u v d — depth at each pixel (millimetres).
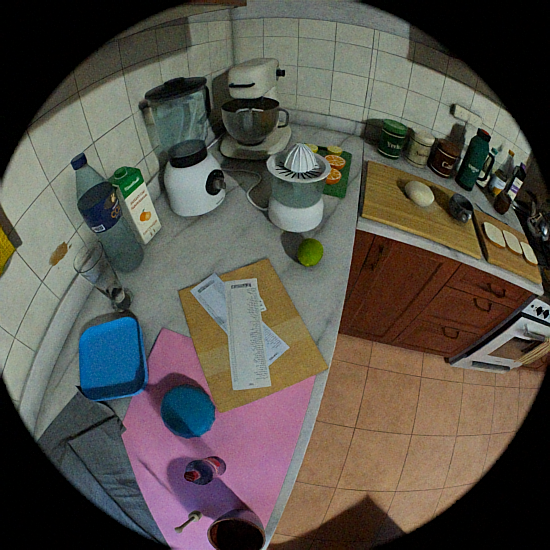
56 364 441
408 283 874
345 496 924
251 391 441
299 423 410
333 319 528
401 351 1380
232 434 398
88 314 524
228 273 586
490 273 627
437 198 751
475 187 863
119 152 533
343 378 1310
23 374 335
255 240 646
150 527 259
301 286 572
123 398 422
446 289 821
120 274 591
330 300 553
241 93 668
